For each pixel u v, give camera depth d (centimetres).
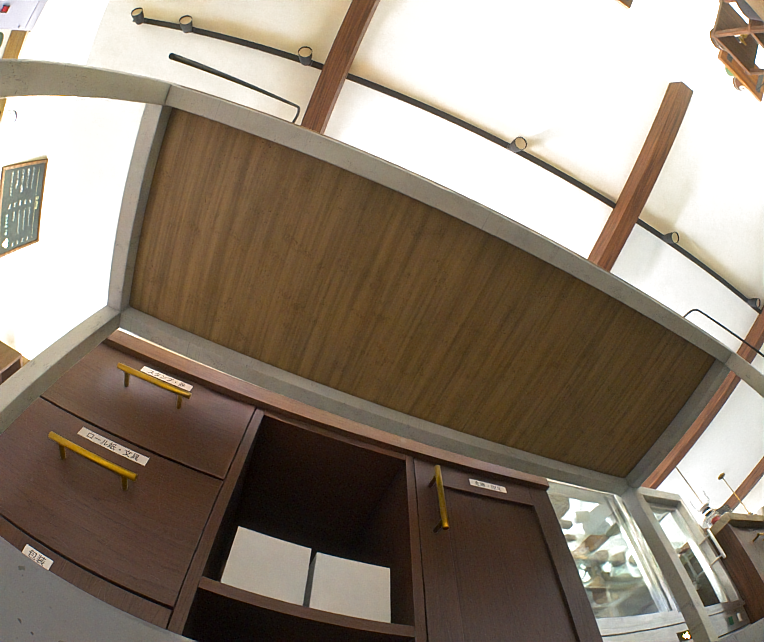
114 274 63.3
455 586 55.9
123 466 50.8
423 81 190.4
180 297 69.1
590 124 197.5
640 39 158.1
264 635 46.3
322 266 67.2
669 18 123.4
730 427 292.9
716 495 334.9
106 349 70.0
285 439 78.0
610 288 65.3
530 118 197.5
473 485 80.8
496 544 68.2
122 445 53.8
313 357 74.2
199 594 41.7
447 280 68.4
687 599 55.0
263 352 73.7
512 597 57.6
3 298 181.3
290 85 190.0
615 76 185.4
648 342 73.9
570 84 188.9
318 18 175.7
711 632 45.2
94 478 46.3
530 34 178.5
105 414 57.0
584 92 190.3
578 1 155.5
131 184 57.2
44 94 27.5
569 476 83.6
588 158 205.3
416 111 196.9
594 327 72.3
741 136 181.2
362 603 51.2
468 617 51.8
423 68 187.6
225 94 190.3
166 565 41.2
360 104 195.1
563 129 199.3
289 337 72.5
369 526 85.5
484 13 174.7
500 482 84.9
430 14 175.5
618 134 199.0
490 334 72.6
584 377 76.8
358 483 83.1
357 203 63.1
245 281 68.1
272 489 84.2
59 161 194.7
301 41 180.5
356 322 71.4
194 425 65.0
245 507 87.0
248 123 54.4
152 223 63.4
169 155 58.9
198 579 41.7
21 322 206.6
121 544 40.3
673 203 214.1
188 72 183.8
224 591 41.9
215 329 71.7
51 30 129.2
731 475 323.2
